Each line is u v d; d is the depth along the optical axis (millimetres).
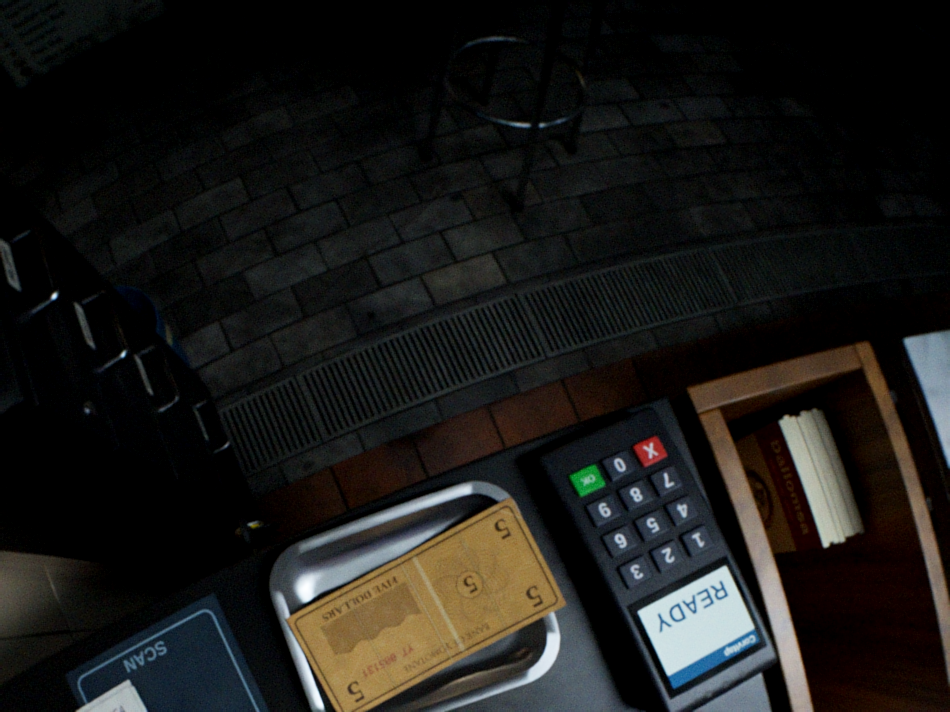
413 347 1312
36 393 444
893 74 950
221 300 1303
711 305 1247
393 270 1276
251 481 1384
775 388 301
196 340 1324
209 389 1347
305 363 1329
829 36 951
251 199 1248
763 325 1246
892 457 306
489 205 1231
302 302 1300
